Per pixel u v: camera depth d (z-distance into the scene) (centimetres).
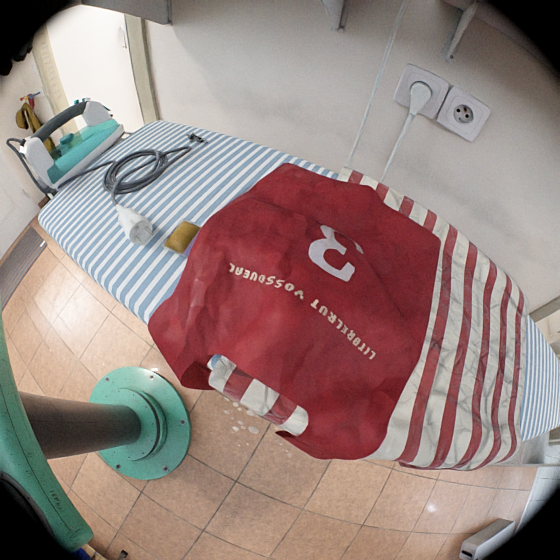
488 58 17.4
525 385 24.0
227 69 41.3
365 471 85.3
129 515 60.9
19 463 12.9
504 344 27.4
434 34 19.6
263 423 94.5
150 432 74.5
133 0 20.5
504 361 26.0
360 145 44.9
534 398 22.8
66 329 100.2
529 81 15.2
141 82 49.9
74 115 30.8
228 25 31.4
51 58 50.7
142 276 27.4
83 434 40.8
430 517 69.0
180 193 34.6
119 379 90.3
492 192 35.2
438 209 46.3
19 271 109.7
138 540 54.0
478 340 27.4
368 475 84.2
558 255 31.7
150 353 103.1
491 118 25.1
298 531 68.6
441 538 59.9
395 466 86.2
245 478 81.0
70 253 27.9
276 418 21.6
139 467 72.4
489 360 26.0
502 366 25.6
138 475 70.3
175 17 30.9
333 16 22.1
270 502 76.0
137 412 77.5
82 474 65.4
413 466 29.0
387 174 47.1
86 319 105.2
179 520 65.4
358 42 27.2
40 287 108.3
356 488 80.9
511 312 30.2
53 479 16.7
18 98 67.2
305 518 72.5
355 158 48.0
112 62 92.9
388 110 35.7
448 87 25.5
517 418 21.1
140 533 56.7
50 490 14.4
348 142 45.7
